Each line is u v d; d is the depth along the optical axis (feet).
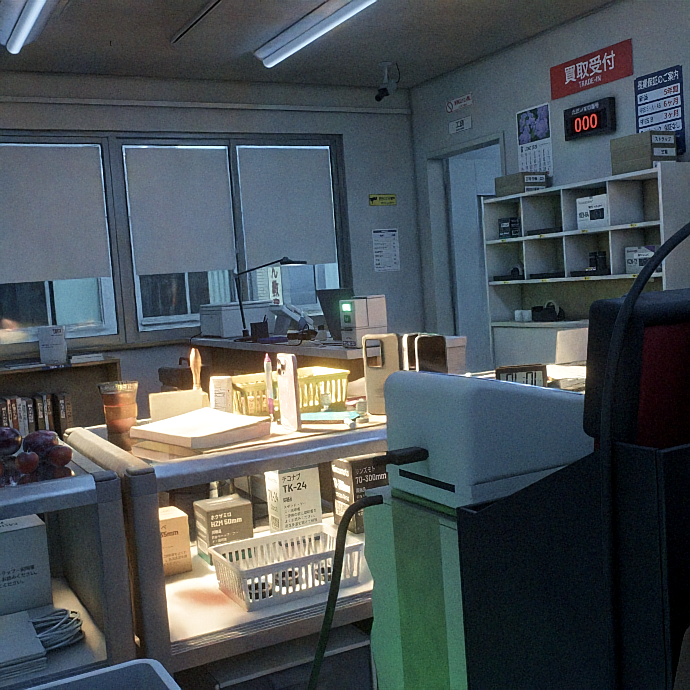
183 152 18.021
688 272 13.365
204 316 17.612
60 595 5.945
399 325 20.263
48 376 16.585
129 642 4.747
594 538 1.077
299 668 6.870
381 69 18.109
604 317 1.075
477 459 1.459
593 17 15.003
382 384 5.948
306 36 14.538
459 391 1.464
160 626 4.826
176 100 17.624
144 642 4.816
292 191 19.095
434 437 1.538
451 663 1.576
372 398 5.994
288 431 5.609
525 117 16.776
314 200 19.352
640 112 14.302
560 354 8.253
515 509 1.210
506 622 1.254
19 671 4.708
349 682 6.109
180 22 13.984
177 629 5.194
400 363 5.878
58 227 16.805
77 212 16.964
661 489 0.975
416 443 1.593
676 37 13.539
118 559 4.705
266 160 18.786
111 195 17.235
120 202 17.298
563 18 15.333
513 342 16.534
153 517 4.789
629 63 14.389
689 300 1.093
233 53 16.053
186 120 17.734
